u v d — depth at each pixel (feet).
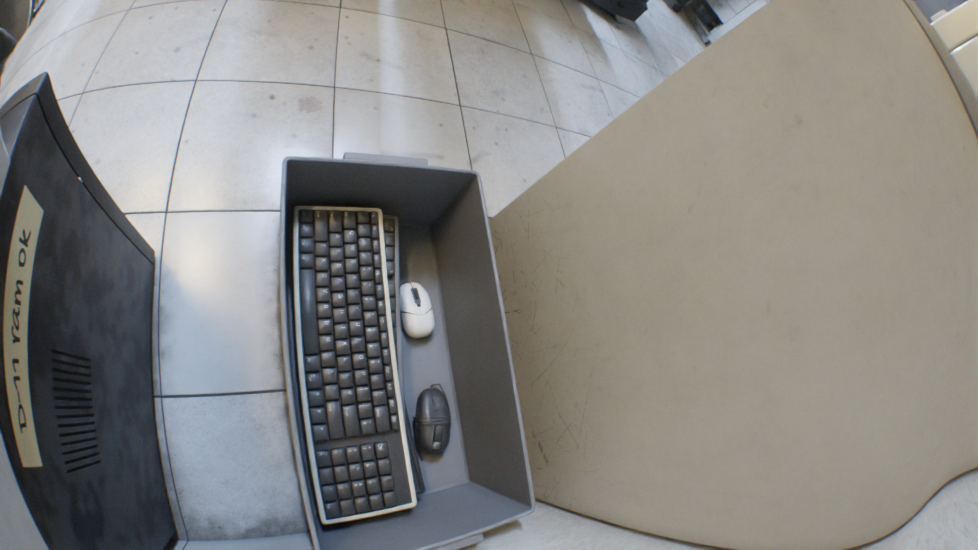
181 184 1.673
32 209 0.443
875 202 0.518
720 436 0.922
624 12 4.626
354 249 1.674
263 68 2.074
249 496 1.439
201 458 1.386
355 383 1.513
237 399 1.560
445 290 2.134
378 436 1.518
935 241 0.335
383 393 1.551
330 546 1.190
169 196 1.631
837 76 0.542
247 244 1.785
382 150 2.321
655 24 5.986
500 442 1.635
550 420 1.667
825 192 0.649
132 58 1.604
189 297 1.572
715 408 0.948
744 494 0.814
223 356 1.585
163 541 0.978
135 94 1.598
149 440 1.184
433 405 1.887
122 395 1.003
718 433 0.929
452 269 2.042
